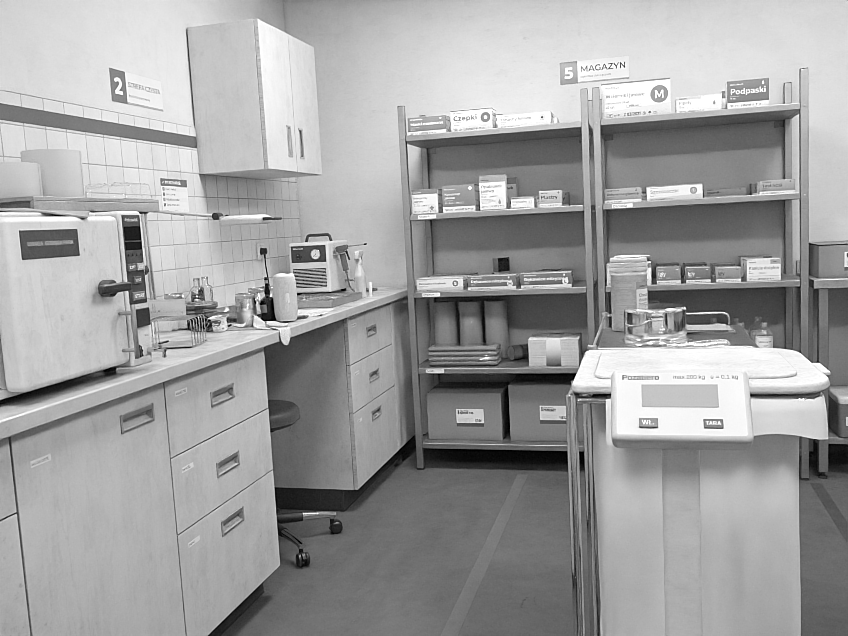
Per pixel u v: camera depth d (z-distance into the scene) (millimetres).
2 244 1652
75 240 1838
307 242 4271
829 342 4016
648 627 1626
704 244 4111
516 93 4259
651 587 1614
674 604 1395
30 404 1720
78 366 1840
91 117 2906
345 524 3463
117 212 1999
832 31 3852
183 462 2247
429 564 3009
